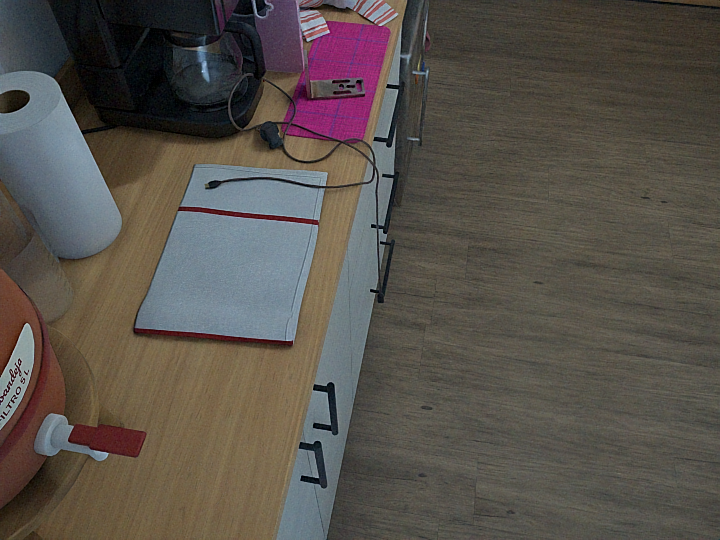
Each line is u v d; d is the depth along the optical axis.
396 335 1.839
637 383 1.747
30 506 0.540
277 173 0.969
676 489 1.578
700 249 2.019
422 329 1.851
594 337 1.833
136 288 0.853
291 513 0.894
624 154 2.271
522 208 2.123
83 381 0.608
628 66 2.566
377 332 1.845
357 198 0.963
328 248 0.891
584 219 2.094
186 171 0.980
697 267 1.977
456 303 1.903
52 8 0.867
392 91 1.472
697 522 1.532
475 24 2.741
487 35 2.694
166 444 0.726
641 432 1.665
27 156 0.727
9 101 0.748
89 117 1.055
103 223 0.867
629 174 2.213
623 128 2.351
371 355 1.801
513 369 1.774
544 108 2.418
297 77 1.114
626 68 2.559
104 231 0.875
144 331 0.805
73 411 0.591
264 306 0.828
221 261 0.871
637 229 2.068
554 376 1.761
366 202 1.268
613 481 1.591
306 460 0.964
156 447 0.724
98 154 1.003
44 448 0.518
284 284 0.848
